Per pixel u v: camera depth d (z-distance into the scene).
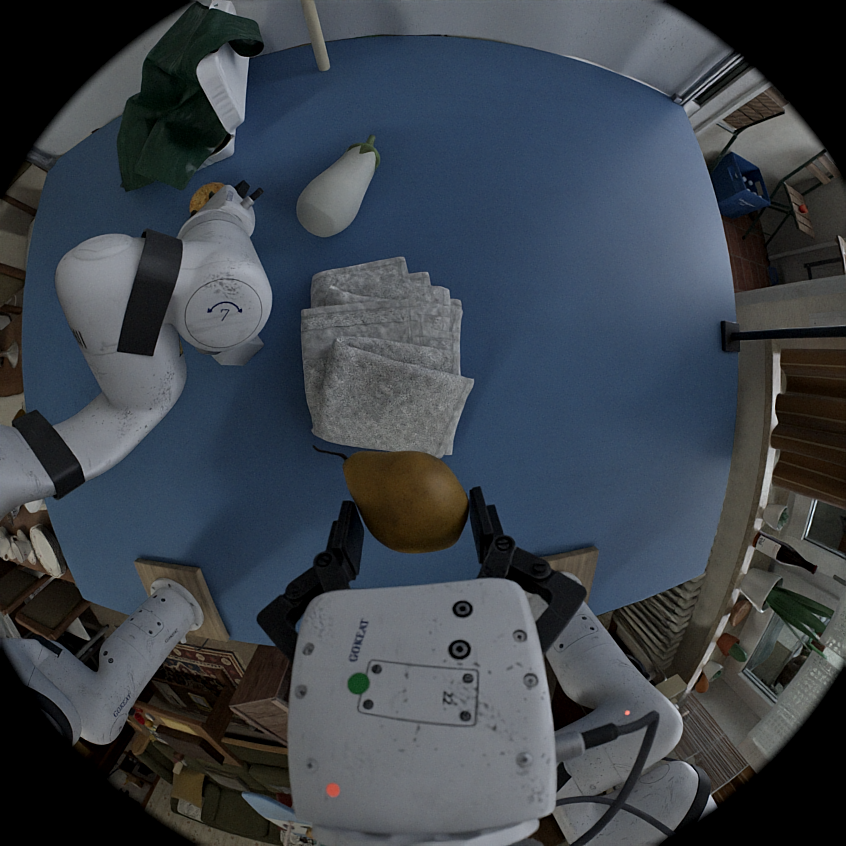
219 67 0.159
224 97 0.201
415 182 0.355
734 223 1.236
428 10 0.238
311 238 0.358
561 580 0.127
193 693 1.280
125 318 0.121
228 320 0.172
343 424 0.353
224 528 0.411
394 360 0.340
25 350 0.318
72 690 0.132
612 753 0.159
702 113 0.509
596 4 0.173
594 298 0.396
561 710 1.415
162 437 0.382
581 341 0.405
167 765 1.154
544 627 0.108
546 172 0.361
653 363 0.418
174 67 0.140
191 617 0.394
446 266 0.378
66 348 0.336
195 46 0.121
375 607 0.112
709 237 0.390
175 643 0.336
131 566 0.410
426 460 0.173
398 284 0.354
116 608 0.424
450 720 0.068
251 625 0.442
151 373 0.158
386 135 0.338
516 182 0.362
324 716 0.071
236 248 0.164
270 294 0.187
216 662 1.447
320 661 0.090
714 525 0.488
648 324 0.408
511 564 0.138
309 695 0.078
